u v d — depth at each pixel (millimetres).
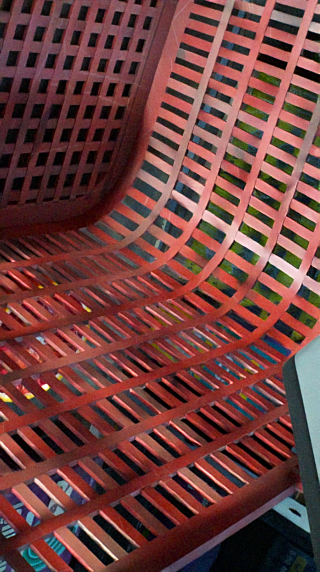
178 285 497
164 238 517
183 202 520
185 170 1562
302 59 468
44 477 318
